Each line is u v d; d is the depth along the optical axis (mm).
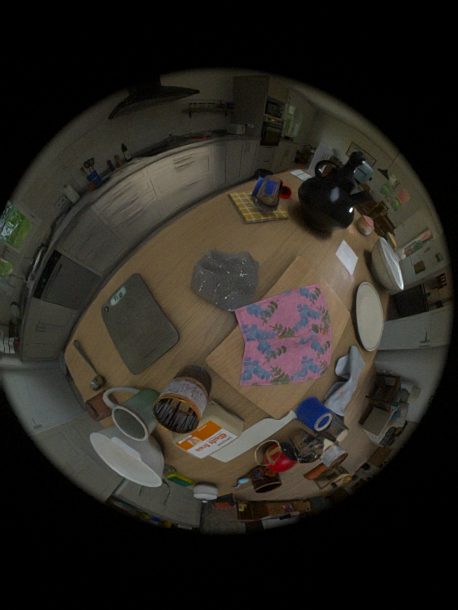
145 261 327
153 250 334
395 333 674
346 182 140
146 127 391
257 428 225
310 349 250
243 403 246
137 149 616
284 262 324
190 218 360
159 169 753
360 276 321
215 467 182
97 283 1231
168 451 198
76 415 621
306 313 269
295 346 246
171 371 264
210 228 349
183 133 717
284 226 356
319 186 205
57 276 611
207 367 267
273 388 234
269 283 310
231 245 334
